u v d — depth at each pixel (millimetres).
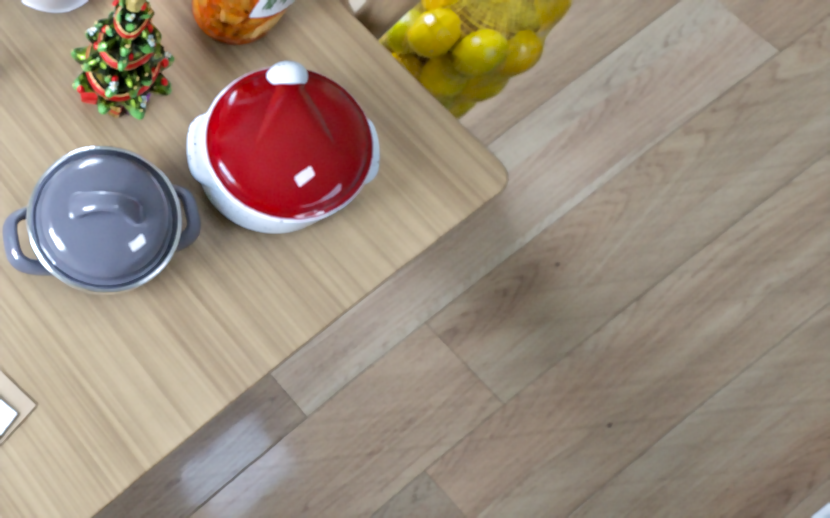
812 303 1381
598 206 1421
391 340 1349
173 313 588
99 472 556
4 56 644
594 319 1366
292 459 1290
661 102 1476
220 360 579
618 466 1302
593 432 1316
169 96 638
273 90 571
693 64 1497
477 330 1356
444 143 631
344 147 558
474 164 626
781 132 1463
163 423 566
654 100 1477
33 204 556
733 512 1289
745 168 1444
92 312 587
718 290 1384
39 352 578
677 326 1366
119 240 528
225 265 600
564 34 1511
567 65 1494
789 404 1336
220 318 588
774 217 1420
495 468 1296
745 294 1383
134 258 530
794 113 1473
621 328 1363
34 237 549
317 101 568
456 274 1383
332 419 1310
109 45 544
